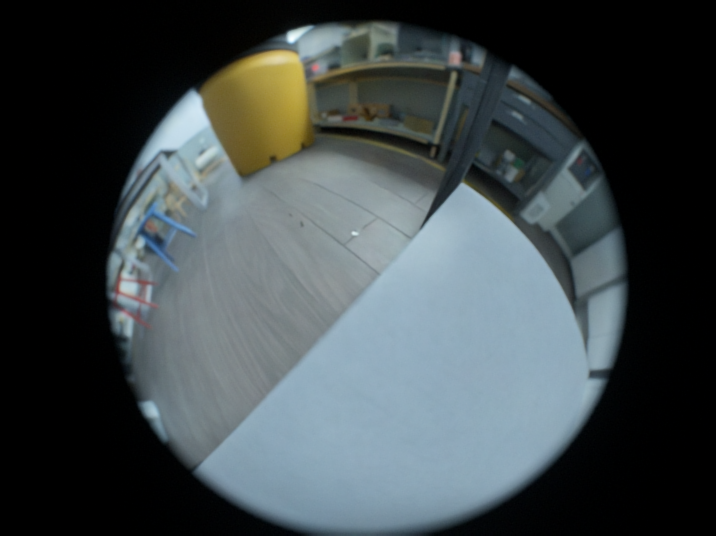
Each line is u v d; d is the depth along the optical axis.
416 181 0.619
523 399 0.089
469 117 0.103
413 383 0.123
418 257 0.177
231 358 0.305
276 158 0.766
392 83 0.560
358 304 0.155
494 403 0.100
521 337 0.132
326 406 0.112
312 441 0.091
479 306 0.153
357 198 0.548
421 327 0.146
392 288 0.161
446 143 0.592
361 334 0.143
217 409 0.206
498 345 0.132
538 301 0.152
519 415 0.078
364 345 0.139
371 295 0.158
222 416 0.199
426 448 0.086
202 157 0.909
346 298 0.395
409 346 0.138
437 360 0.132
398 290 0.161
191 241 0.514
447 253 0.180
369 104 0.817
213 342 0.315
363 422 0.106
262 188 0.631
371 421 0.106
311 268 0.427
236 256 0.448
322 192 0.569
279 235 0.478
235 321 0.354
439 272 0.170
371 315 0.150
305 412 0.107
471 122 0.109
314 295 0.397
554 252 0.533
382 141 0.901
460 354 0.132
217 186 0.814
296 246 0.458
